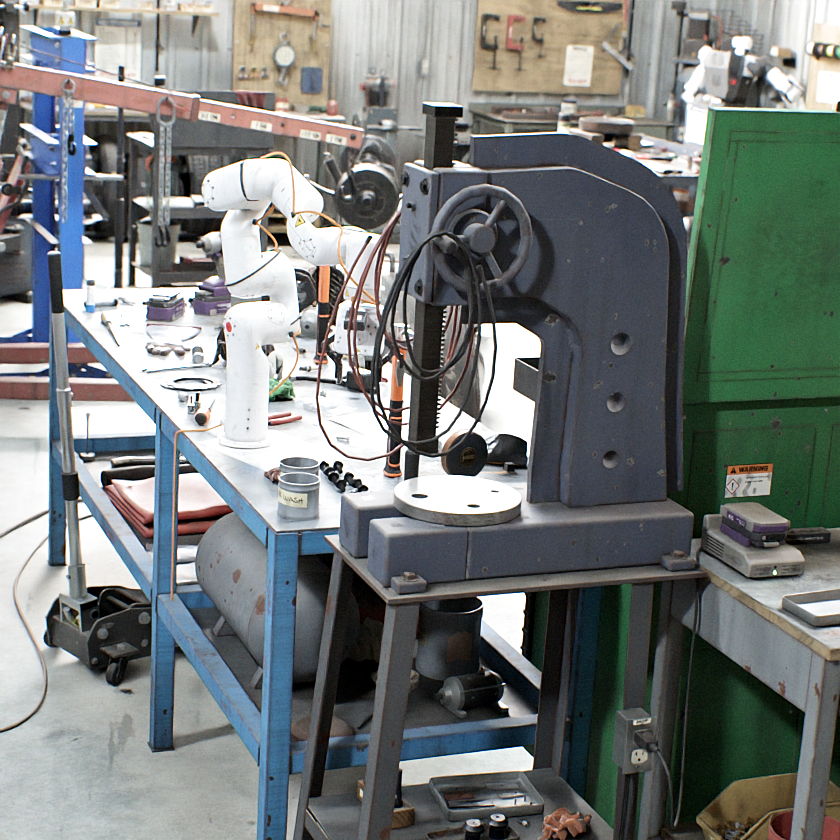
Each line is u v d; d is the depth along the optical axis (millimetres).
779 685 3197
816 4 12602
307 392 4569
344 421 4307
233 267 3978
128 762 4491
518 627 5539
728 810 3629
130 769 4454
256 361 4003
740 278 3520
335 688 3533
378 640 4230
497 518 3242
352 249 3643
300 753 3645
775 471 3728
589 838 3487
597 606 3820
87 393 7381
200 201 10139
